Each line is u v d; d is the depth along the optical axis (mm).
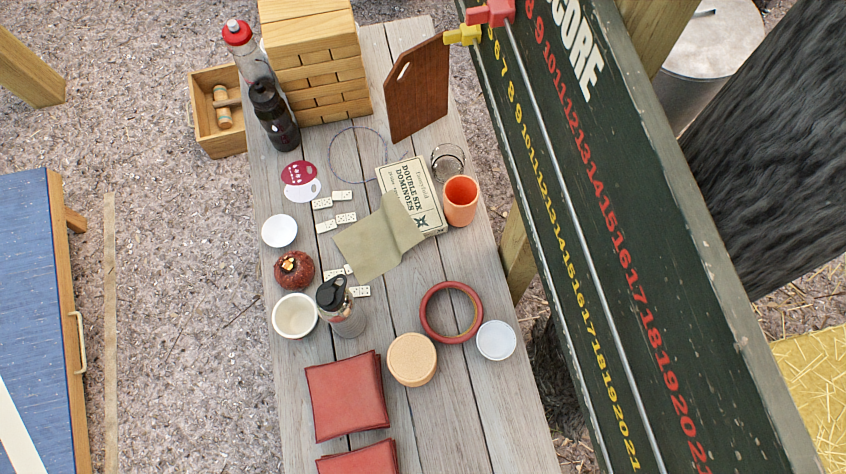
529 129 737
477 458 1074
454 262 1224
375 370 1080
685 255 405
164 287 1986
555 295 720
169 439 1796
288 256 1166
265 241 1201
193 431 1805
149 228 2071
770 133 515
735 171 567
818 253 596
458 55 2371
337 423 1043
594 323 643
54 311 1734
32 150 2195
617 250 528
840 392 1505
